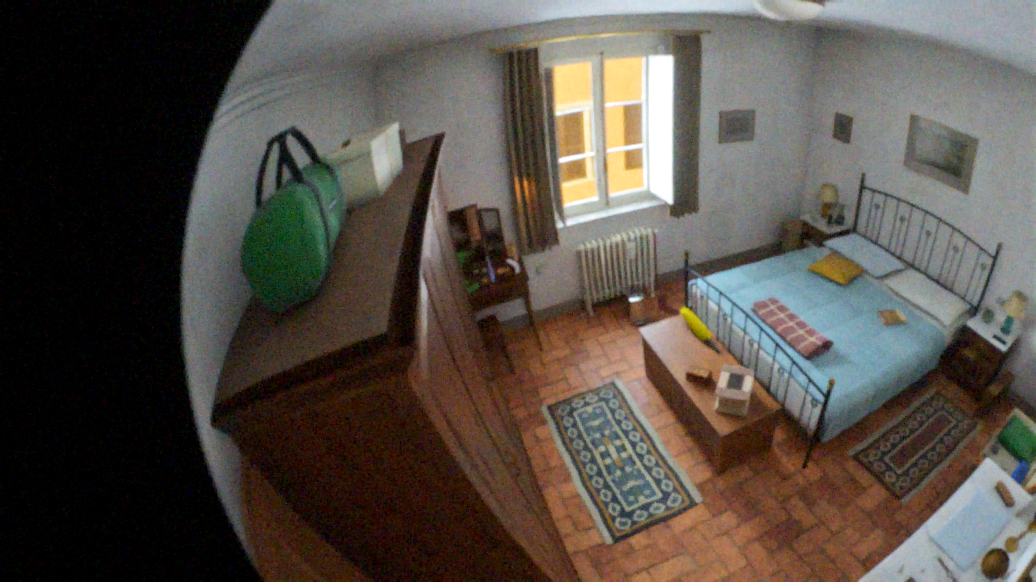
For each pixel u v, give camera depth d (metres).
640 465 2.764
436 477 0.691
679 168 3.791
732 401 2.548
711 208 4.455
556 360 3.587
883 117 3.649
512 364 3.506
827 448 2.913
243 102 0.338
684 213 4.084
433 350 0.859
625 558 2.174
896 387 2.881
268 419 0.382
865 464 2.770
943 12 1.045
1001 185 2.798
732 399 2.540
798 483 2.672
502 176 3.140
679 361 2.966
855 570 2.091
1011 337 2.944
